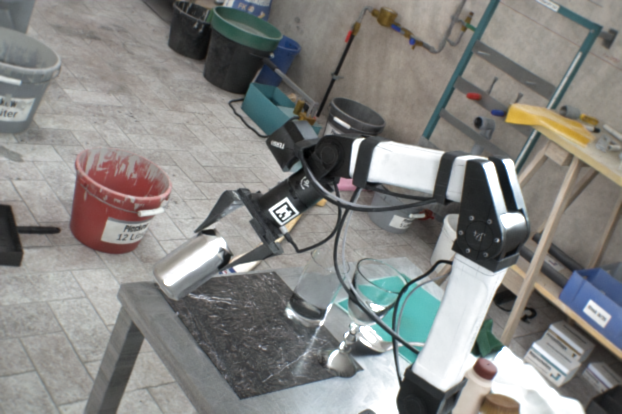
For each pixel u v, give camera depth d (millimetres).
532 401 1426
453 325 1026
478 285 993
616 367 3159
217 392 1127
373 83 4166
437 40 3861
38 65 2942
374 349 1365
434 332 1044
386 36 4097
